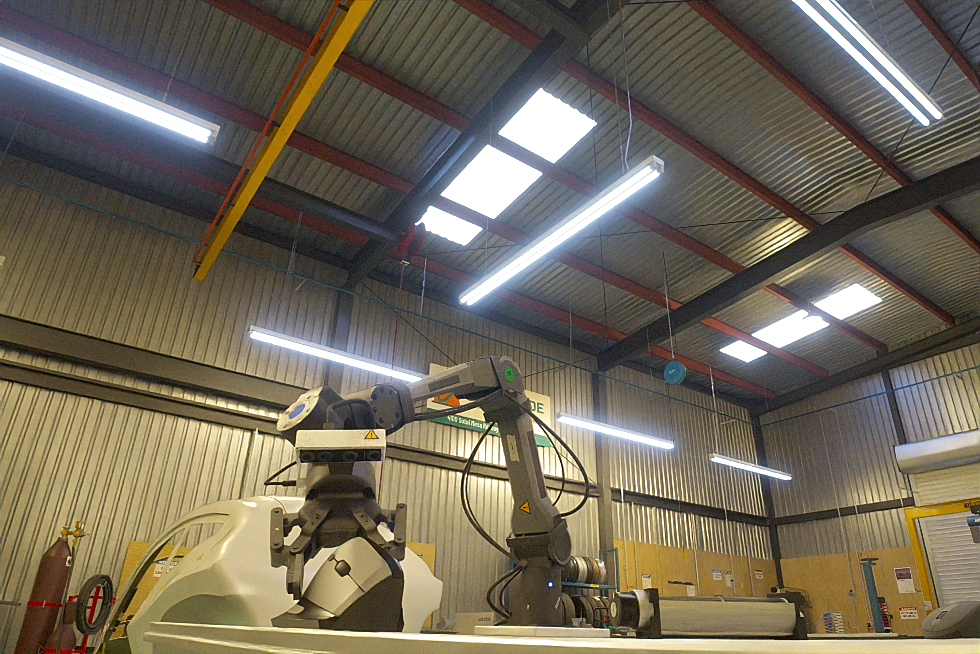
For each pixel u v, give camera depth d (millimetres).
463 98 7040
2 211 7008
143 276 7730
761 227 9138
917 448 11096
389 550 599
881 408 12318
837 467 12684
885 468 11916
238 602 1811
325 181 8092
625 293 10576
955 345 11436
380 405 770
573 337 11815
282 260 8926
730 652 160
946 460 10681
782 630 641
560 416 8988
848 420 12778
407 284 10000
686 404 13317
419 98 6922
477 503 9411
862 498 12107
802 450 13405
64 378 6810
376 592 516
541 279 10161
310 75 4624
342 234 8819
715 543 12296
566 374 11498
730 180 8259
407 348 9656
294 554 578
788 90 6929
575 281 10253
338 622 495
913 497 11301
